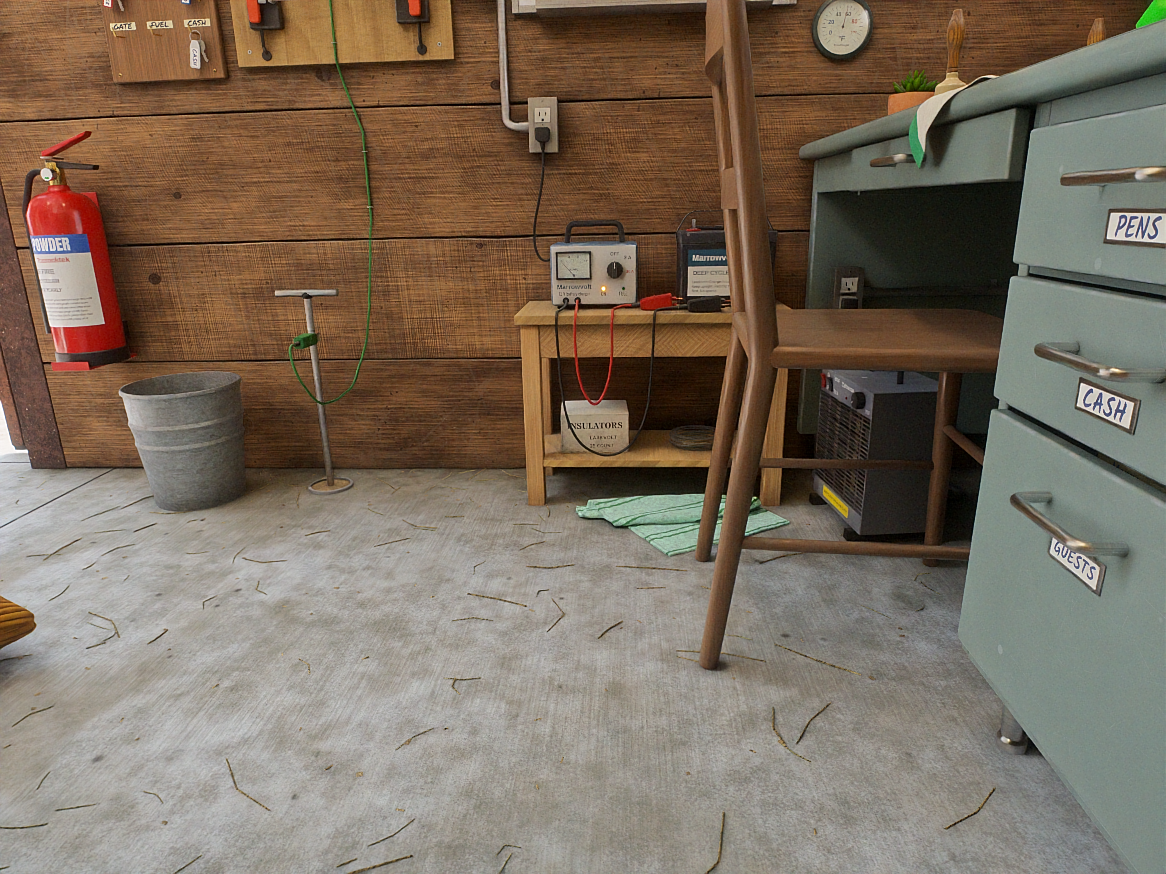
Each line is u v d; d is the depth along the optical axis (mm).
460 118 1659
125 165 1729
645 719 960
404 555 1434
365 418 1881
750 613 1205
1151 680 546
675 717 962
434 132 1671
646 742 918
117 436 1935
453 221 1726
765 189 1667
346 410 1878
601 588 1294
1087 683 624
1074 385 643
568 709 982
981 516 814
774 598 1249
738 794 833
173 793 849
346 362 1841
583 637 1147
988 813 797
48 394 1909
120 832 795
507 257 1743
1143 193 554
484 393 1845
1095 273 614
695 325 1526
